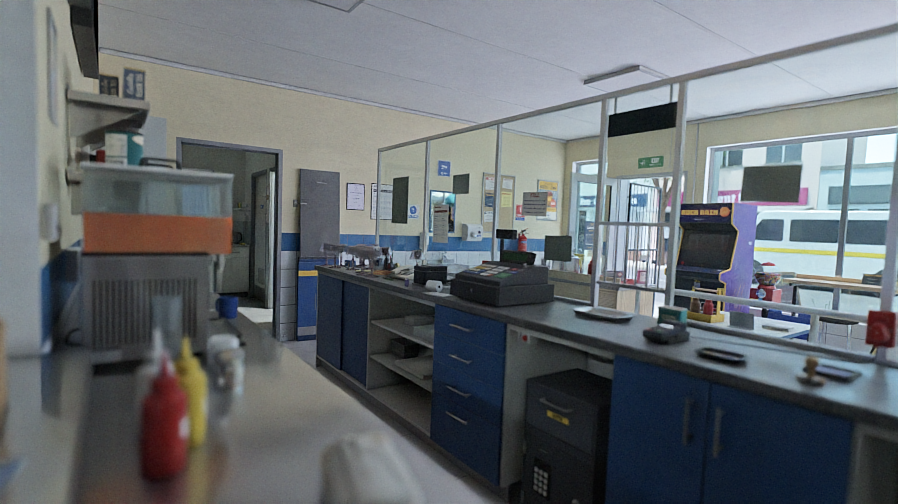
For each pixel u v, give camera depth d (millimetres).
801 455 1281
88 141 2149
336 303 4020
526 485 2225
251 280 8114
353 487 692
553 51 3861
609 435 1778
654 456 1630
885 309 1589
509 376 2284
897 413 1135
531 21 3320
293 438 991
